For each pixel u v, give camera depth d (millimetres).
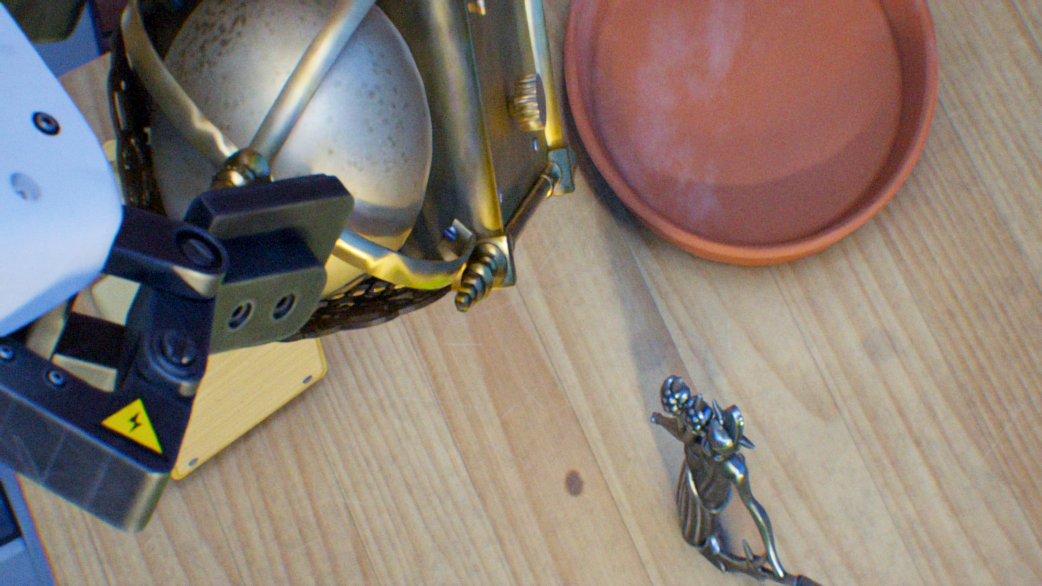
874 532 958
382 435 972
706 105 1014
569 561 954
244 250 504
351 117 540
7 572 1684
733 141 1009
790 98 1015
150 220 485
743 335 985
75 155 461
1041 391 977
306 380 968
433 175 582
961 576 952
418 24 576
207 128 534
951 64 1026
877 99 1015
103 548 956
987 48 1028
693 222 996
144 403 461
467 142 579
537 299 991
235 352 932
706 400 976
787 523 959
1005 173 1009
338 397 977
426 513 961
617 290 992
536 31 654
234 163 531
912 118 1000
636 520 960
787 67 1020
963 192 1006
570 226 1002
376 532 958
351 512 961
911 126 998
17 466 452
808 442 970
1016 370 980
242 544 957
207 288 484
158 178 556
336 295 565
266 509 961
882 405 975
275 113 532
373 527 959
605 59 1021
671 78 1018
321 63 533
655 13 1028
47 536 958
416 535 958
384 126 545
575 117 993
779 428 972
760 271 995
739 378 979
